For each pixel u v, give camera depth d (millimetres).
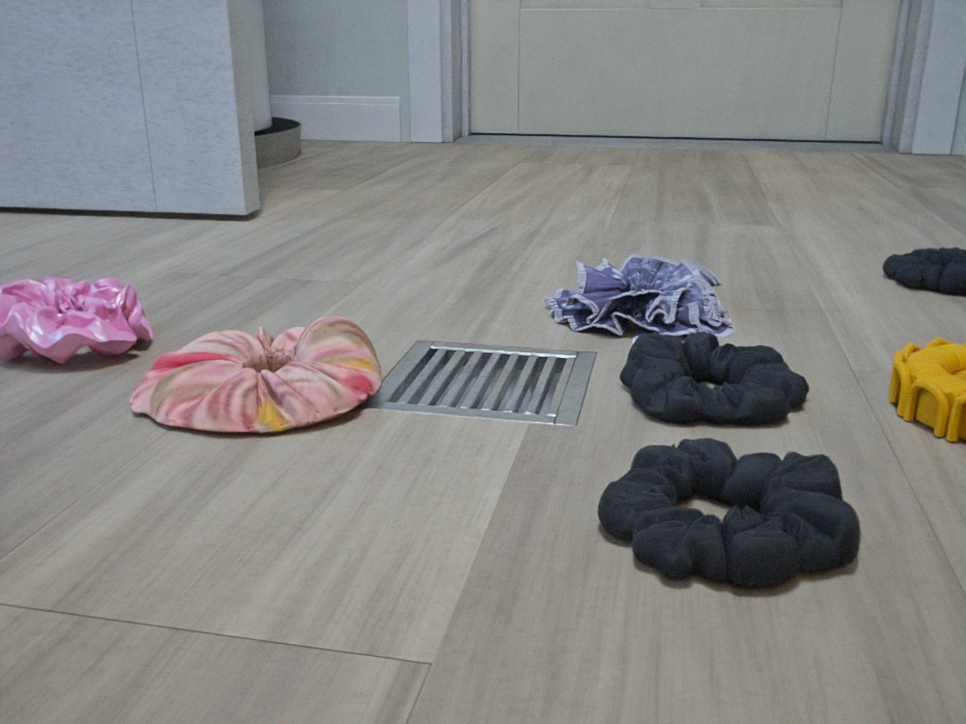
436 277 760
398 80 1704
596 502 393
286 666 291
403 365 557
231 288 727
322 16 1693
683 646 301
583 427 469
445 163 1442
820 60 1643
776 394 468
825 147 1610
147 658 295
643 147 1646
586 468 424
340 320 520
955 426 447
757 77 1674
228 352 518
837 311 667
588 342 599
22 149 1001
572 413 486
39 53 960
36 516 382
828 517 344
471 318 650
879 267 794
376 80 1712
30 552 355
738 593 329
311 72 1733
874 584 335
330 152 1578
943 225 971
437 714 270
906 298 700
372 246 872
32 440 453
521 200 1117
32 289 580
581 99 1752
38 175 1008
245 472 420
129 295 573
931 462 431
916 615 317
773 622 313
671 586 333
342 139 1753
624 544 361
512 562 348
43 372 545
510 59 1754
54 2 939
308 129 1760
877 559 351
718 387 479
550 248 865
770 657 295
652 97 1724
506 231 940
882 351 582
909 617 316
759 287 731
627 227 960
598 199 1125
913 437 457
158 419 467
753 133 1708
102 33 941
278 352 529
